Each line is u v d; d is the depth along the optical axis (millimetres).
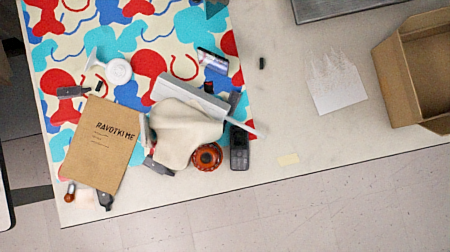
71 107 1107
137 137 1099
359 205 1989
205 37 1118
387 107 1100
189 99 1048
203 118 1016
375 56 1093
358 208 1989
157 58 1115
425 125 949
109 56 1115
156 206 1095
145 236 1981
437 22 972
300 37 1119
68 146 1102
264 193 1992
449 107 1103
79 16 1121
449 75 1107
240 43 1118
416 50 1111
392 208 1989
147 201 1096
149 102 1108
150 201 1096
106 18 1120
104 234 1981
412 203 1990
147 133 1000
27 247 1977
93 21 1120
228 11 1123
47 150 1103
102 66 1113
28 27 1119
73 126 1105
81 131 1100
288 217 1986
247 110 1107
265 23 1121
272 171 1100
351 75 1112
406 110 1002
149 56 1115
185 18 1121
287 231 1983
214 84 1111
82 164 1094
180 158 1051
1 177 1099
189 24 1120
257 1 1125
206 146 966
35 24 1119
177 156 1059
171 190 1097
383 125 1107
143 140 958
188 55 1115
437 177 1997
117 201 1096
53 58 1114
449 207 1989
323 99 1106
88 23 1120
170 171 1087
